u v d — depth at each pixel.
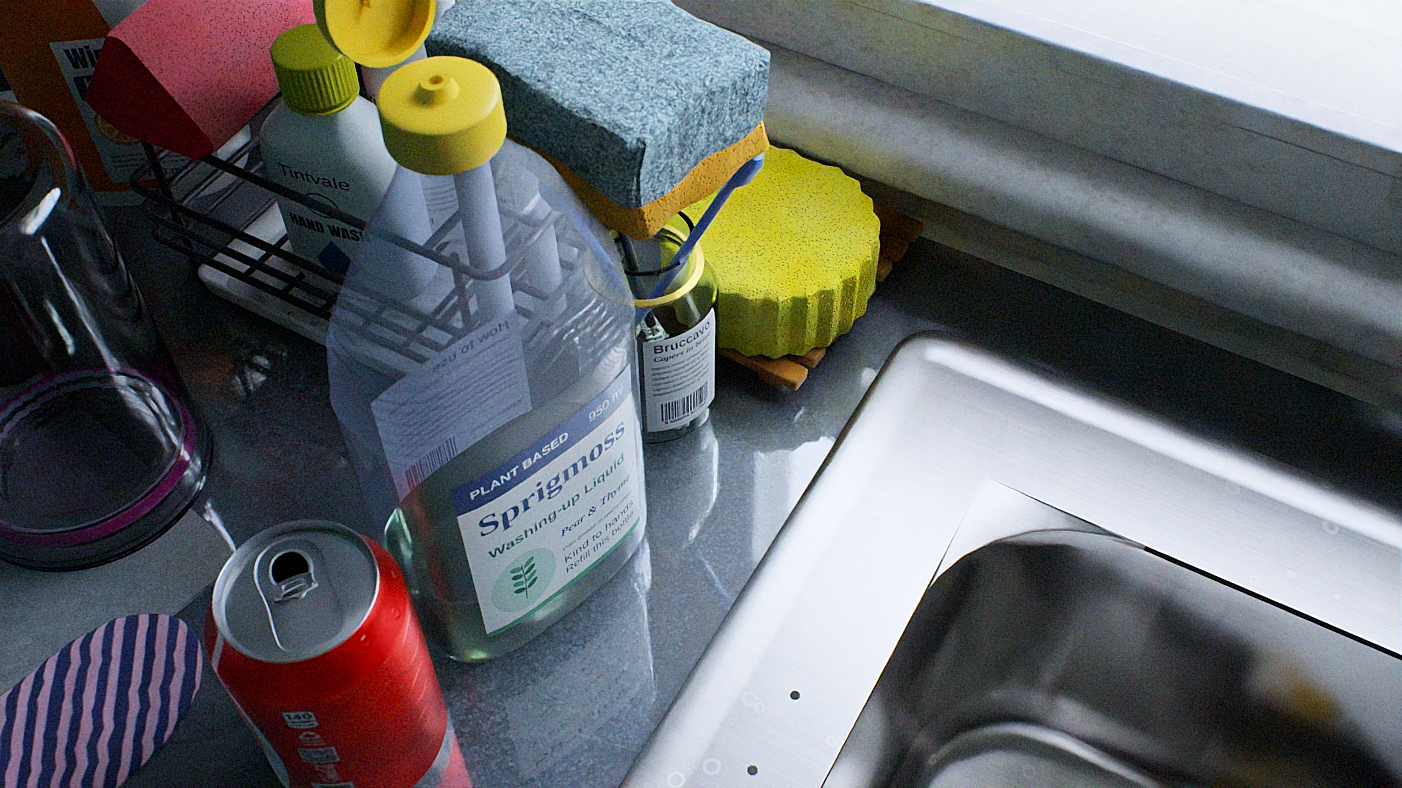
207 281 0.654
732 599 0.559
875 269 0.628
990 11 0.601
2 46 0.632
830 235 0.613
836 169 0.644
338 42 0.369
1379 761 0.584
